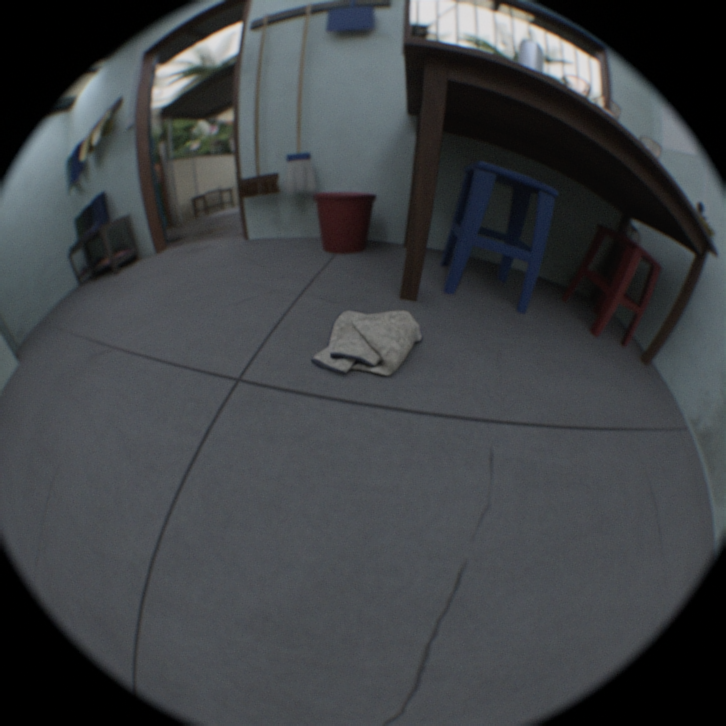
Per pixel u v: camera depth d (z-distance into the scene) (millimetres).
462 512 259
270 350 475
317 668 95
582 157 362
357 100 581
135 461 257
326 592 182
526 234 904
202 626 106
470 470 305
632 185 261
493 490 279
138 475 241
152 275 897
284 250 981
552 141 385
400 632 141
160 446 290
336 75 469
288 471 298
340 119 668
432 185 414
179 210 2585
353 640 133
